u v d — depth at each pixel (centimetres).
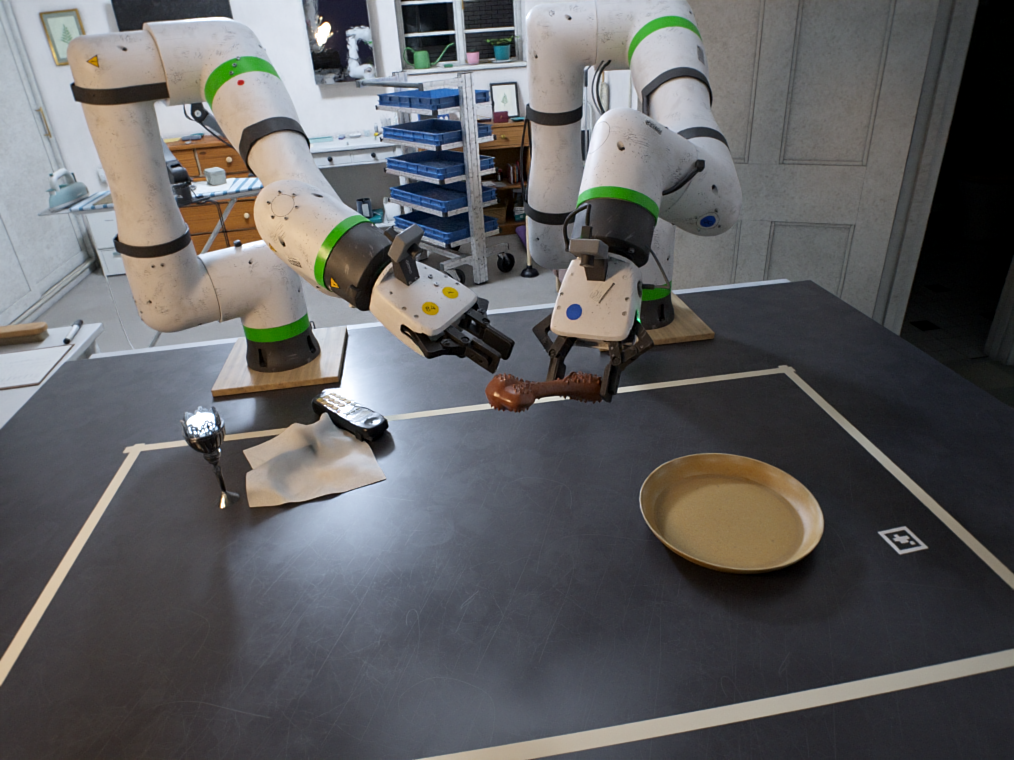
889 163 191.1
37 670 74.2
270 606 81.4
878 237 201.6
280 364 134.0
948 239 432.6
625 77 428.0
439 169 362.3
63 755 64.9
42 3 403.9
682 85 96.7
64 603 83.3
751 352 133.7
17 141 402.5
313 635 77.1
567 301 79.7
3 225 375.3
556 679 70.2
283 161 97.3
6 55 399.0
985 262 391.9
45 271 419.2
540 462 104.9
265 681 71.8
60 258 439.3
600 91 462.3
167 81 99.2
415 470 104.8
